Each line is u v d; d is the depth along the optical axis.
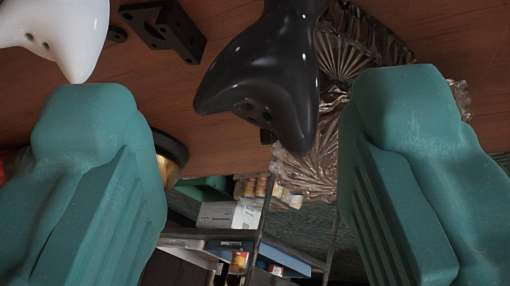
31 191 0.083
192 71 0.382
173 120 0.468
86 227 0.074
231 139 0.476
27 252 0.073
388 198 0.075
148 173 0.094
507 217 0.073
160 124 0.483
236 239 2.312
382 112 0.082
